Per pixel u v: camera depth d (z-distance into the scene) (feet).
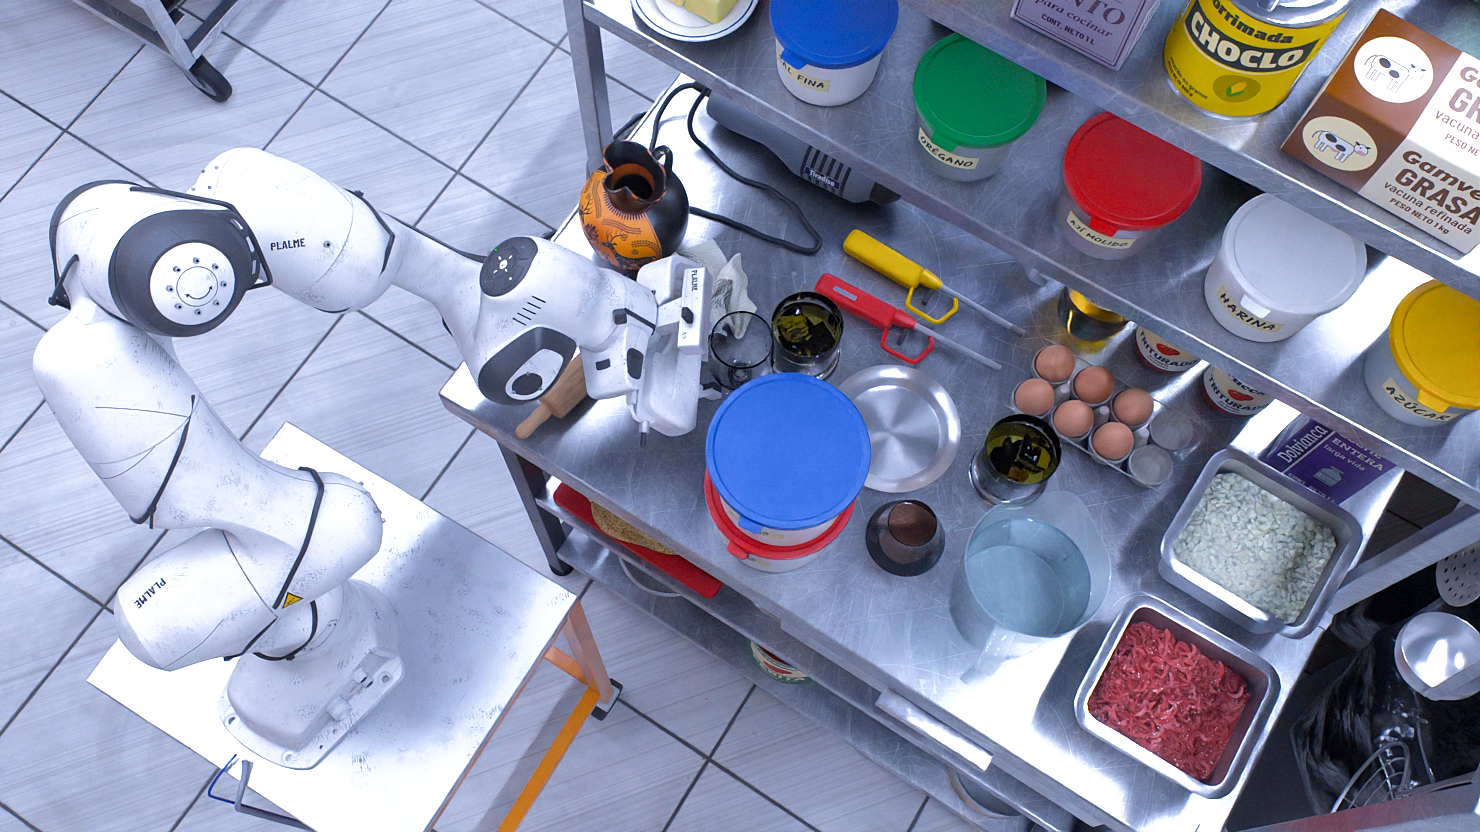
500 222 9.180
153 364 4.035
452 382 5.644
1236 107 3.481
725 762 8.048
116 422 3.989
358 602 5.220
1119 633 4.993
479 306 4.935
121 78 9.511
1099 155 4.184
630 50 9.618
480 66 9.567
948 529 5.454
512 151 9.355
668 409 5.094
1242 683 5.050
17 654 8.235
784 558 4.999
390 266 4.395
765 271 5.816
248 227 3.991
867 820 7.949
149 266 3.746
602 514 6.647
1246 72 3.352
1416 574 5.955
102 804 7.961
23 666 8.212
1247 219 4.116
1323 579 5.105
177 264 3.771
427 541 5.738
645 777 8.019
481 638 5.608
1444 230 3.382
